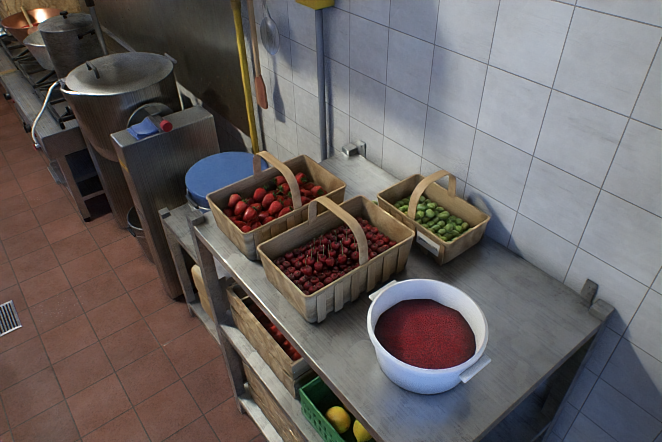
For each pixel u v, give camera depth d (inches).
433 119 48.53
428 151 50.99
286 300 43.30
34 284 96.70
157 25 98.40
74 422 74.70
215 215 49.08
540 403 52.33
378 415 34.99
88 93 74.19
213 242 49.29
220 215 47.46
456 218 48.72
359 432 48.22
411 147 52.84
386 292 38.76
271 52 63.35
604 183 37.09
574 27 34.13
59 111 103.49
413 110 50.26
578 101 36.07
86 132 80.66
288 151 76.00
